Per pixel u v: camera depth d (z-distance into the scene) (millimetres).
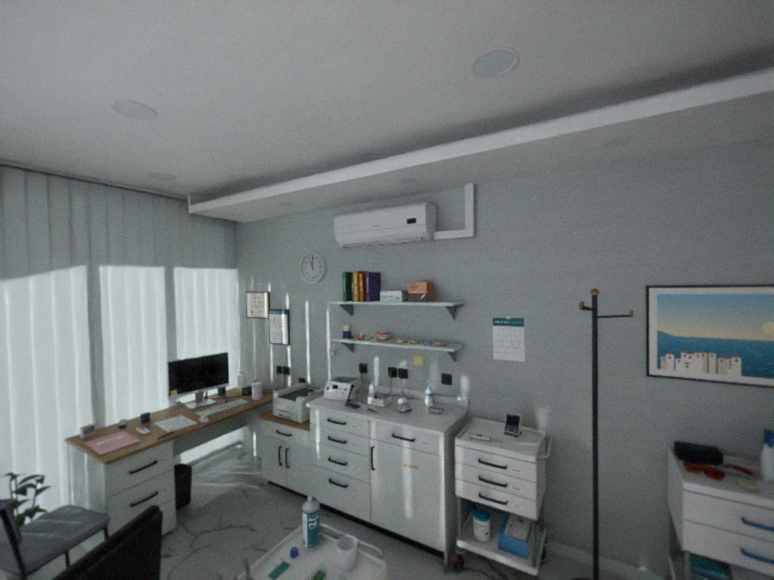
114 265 3001
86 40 1278
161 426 2769
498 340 2508
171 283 3404
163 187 3180
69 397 2738
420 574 2212
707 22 1250
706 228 1917
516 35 1297
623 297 2120
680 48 1390
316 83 1582
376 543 2483
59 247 2693
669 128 1660
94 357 2882
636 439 2109
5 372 2441
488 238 2525
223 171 2770
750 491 1586
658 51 1406
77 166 2591
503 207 2464
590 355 2219
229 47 1331
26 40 1272
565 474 2314
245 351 3959
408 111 1858
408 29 1255
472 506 2648
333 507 2727
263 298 3747
